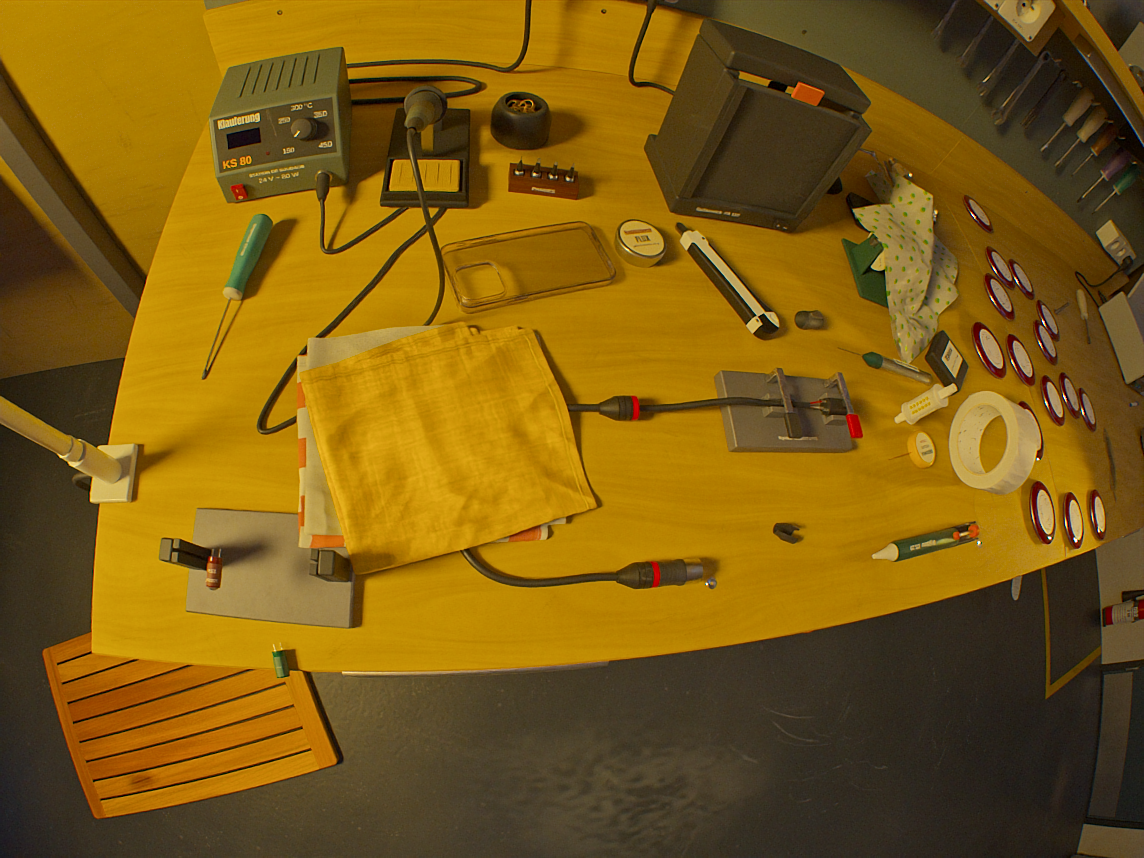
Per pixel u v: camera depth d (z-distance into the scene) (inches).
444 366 15.57
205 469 15.01
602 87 20.91
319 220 17.65
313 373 14.96
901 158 22.12
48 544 48.22
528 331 16.38
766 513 15.32
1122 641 41.56
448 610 14.25
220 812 42.19
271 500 14.85
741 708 46.78
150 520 14.52
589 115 20.08
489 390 15.40
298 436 15.21
